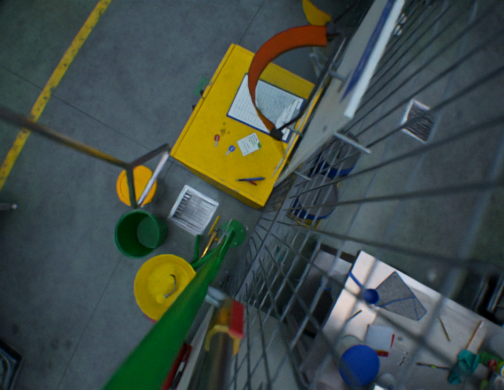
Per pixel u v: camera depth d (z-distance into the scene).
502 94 2.304
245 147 1.335
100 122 2.274
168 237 2.187
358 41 0.608
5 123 2.277
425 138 2.264
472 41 2.352
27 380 2.069
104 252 2.175
